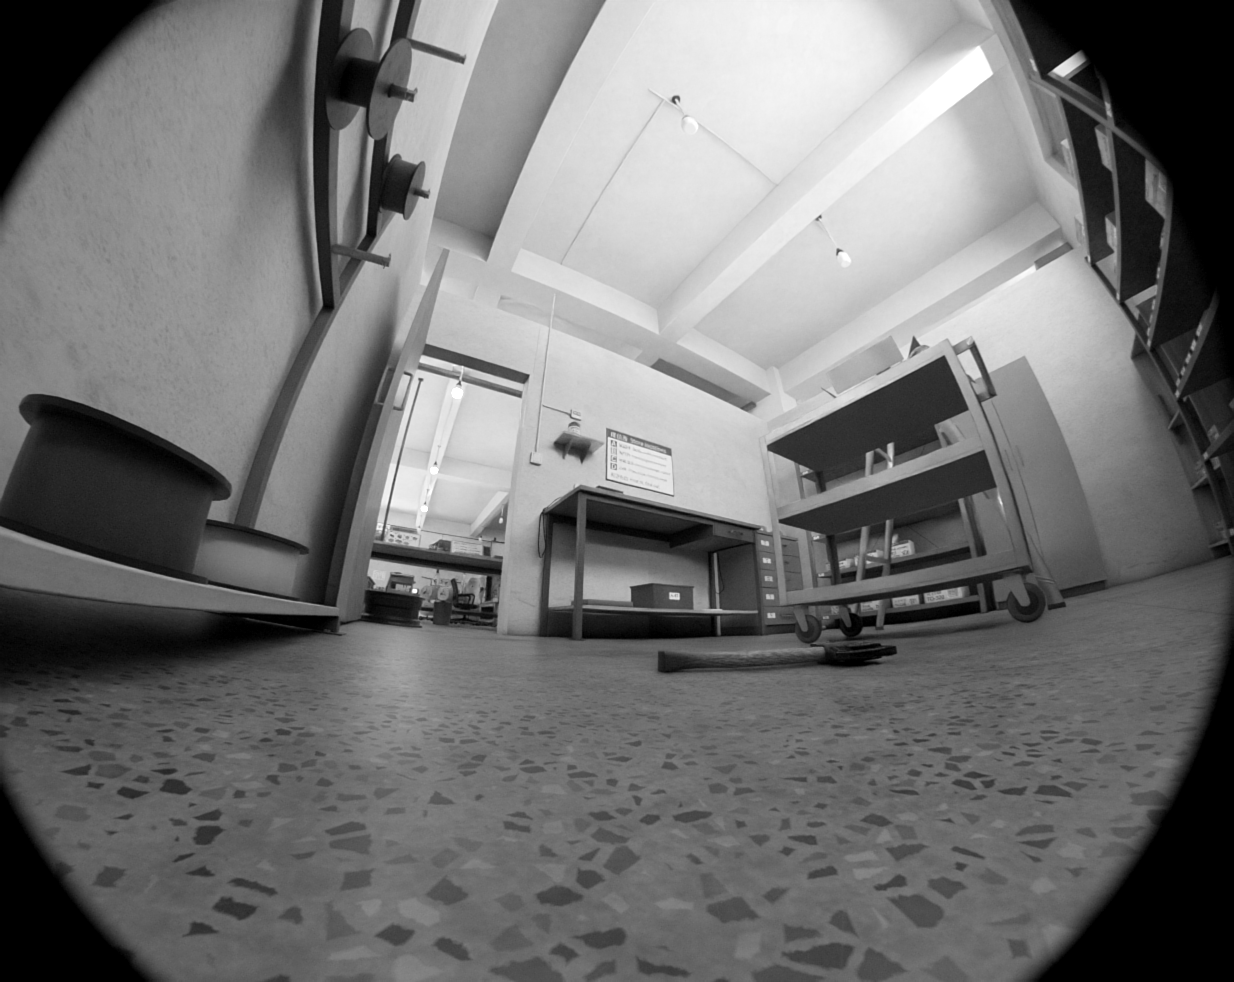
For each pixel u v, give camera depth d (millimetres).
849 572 3013
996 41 738
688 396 3989
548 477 2831
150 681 122
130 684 106
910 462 896
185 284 354
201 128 237
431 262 3047
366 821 78
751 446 4307
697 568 3284
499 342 2993
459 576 12411
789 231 2602
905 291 3240
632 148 2395
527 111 2121
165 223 265
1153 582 623
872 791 93
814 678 371
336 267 823
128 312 261
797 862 64
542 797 112
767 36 1449
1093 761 51
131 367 295
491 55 1694
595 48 1473
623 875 68
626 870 70
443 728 185
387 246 1445
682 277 3653
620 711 262
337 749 125
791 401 4814
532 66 1794
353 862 58
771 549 3149
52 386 175
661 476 3390
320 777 96
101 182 145
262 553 437
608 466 3127
